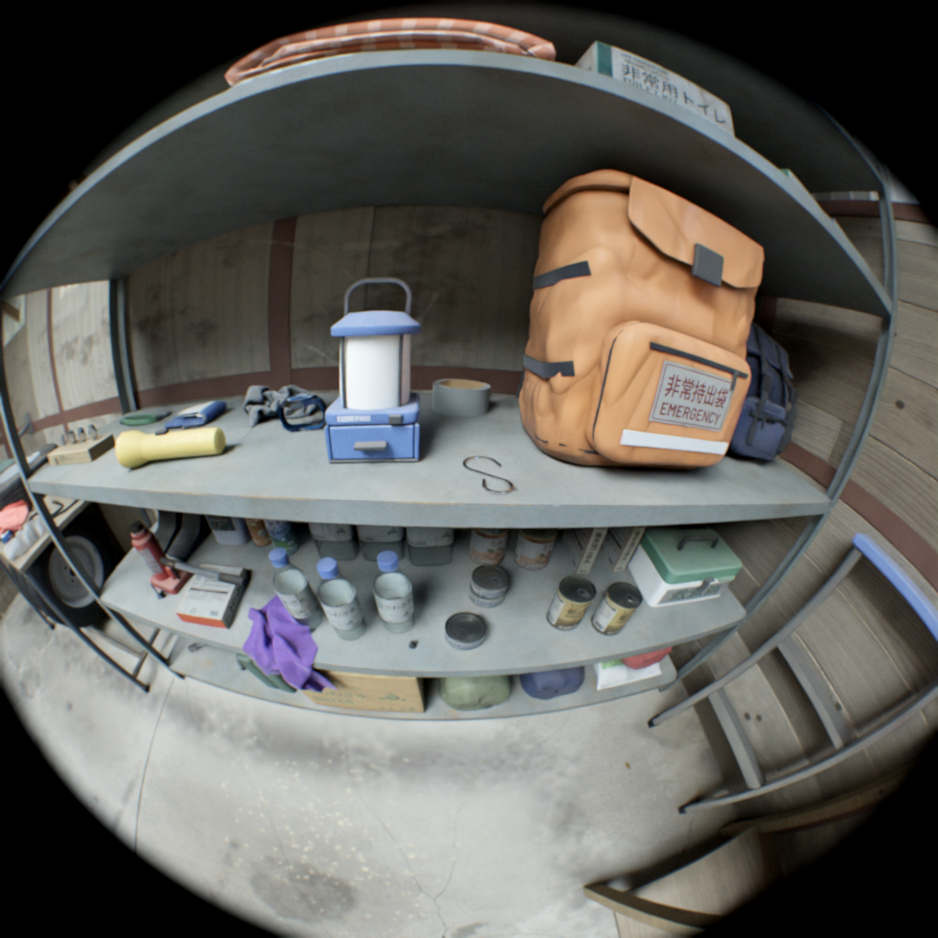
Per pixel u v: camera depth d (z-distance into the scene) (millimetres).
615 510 321
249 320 524
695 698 612
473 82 87
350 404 321
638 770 589
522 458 397
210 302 470
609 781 569
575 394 329
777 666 507
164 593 469
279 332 555
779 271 328
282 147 145
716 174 152
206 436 309
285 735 600
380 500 286
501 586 625
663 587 622
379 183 314
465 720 723
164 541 599
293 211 365
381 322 270
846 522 403
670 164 171
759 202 162
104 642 532
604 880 240
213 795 304
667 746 651
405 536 829
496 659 532
